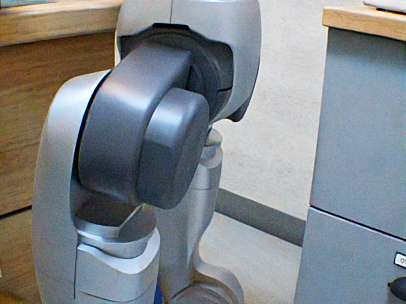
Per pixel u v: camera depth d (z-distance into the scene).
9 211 0.507
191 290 0.666
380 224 0.821
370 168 0.813
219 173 0.644
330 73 0.824
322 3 1.321
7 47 0.459
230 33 0.406
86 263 0.386
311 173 1.469
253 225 1.648
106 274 0.388
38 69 0.493
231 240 1.569
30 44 0.478
